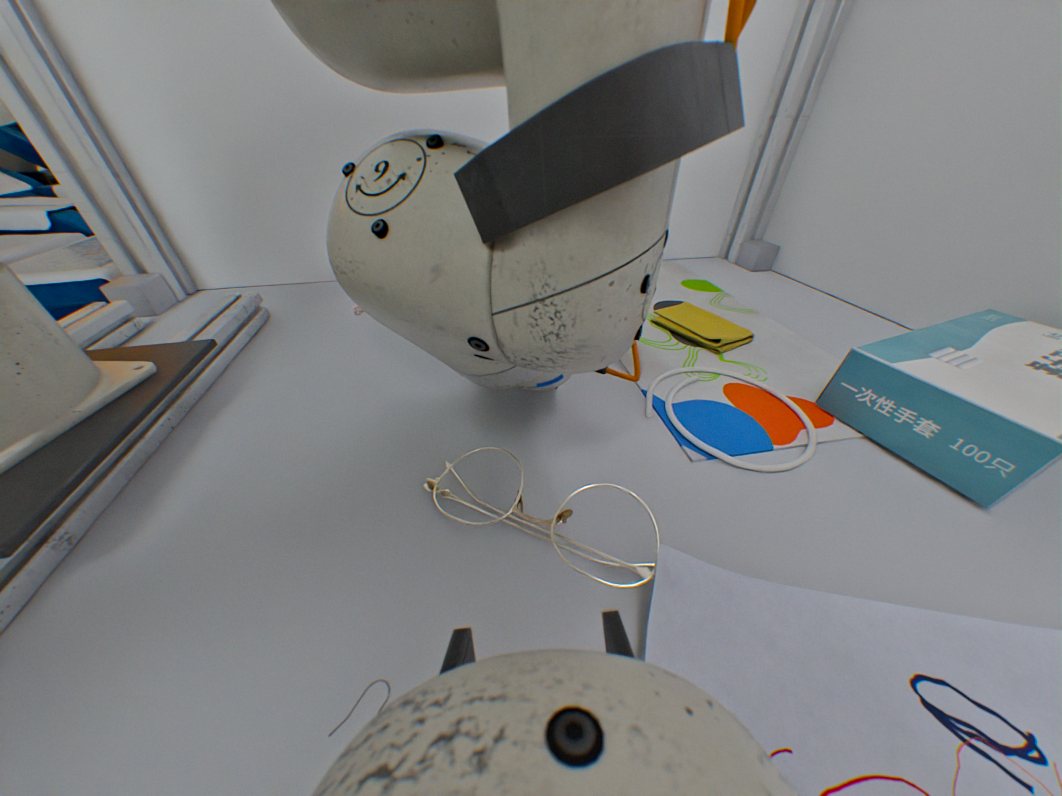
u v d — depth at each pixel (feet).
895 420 0.718
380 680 0.432
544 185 0.258
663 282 1.564
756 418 0.827
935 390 0.653
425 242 0.343
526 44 0.220
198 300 1.376
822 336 1.185
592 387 0.935
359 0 0.265
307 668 0.442
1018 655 0.456
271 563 0.549
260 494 0.652
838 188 1.402
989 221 1.017
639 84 0.215
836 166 1.399
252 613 0.492
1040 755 0.381
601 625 0.485
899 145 1.196
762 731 0.398
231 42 1.080
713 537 0.593
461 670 0.182
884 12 1.185
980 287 1.053
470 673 0.176
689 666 0.438
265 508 0.628
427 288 0.361
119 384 0.698
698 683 0.428
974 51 0.999
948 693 0.425
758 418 0.827
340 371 0.984
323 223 1.423
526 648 0.463
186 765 0.372
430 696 0.168
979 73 0.996
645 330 1.186
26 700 0.411
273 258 1.457
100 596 0.506
